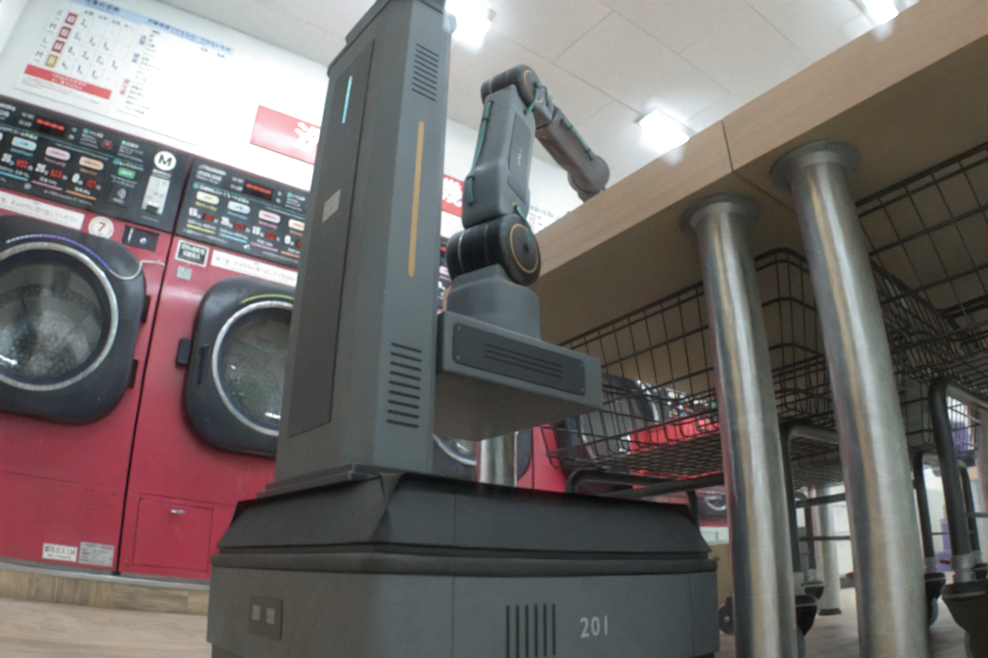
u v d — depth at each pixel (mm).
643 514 802
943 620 1292
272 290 2576
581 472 1367
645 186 1012
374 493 601
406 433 713
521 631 590
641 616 702
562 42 3087
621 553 725
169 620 1682
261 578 690
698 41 3041
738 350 864
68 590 1773
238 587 740
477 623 562
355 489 641
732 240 923
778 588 745
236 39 2920
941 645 932
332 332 770
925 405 1445
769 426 824
